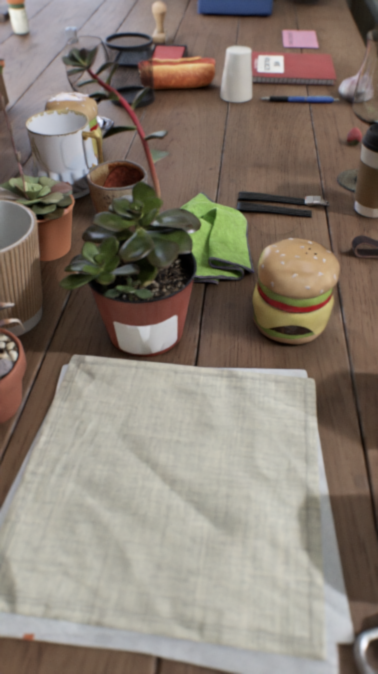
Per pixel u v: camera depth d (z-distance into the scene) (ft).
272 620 1.131
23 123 3.022
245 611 1.144
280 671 1.071
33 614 1.139
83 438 1.462
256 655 1.091
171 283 1.597
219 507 1.316
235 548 1.242
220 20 4.584
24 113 3.124
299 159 2.713
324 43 4.120
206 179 2.560
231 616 1.137
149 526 1.280
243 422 1.497
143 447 1.441
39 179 1.995
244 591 1.173
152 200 1.554
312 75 3.486
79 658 1.093
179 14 4.724
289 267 1.573
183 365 1.662
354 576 1.212
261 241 2.182
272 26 4.455
